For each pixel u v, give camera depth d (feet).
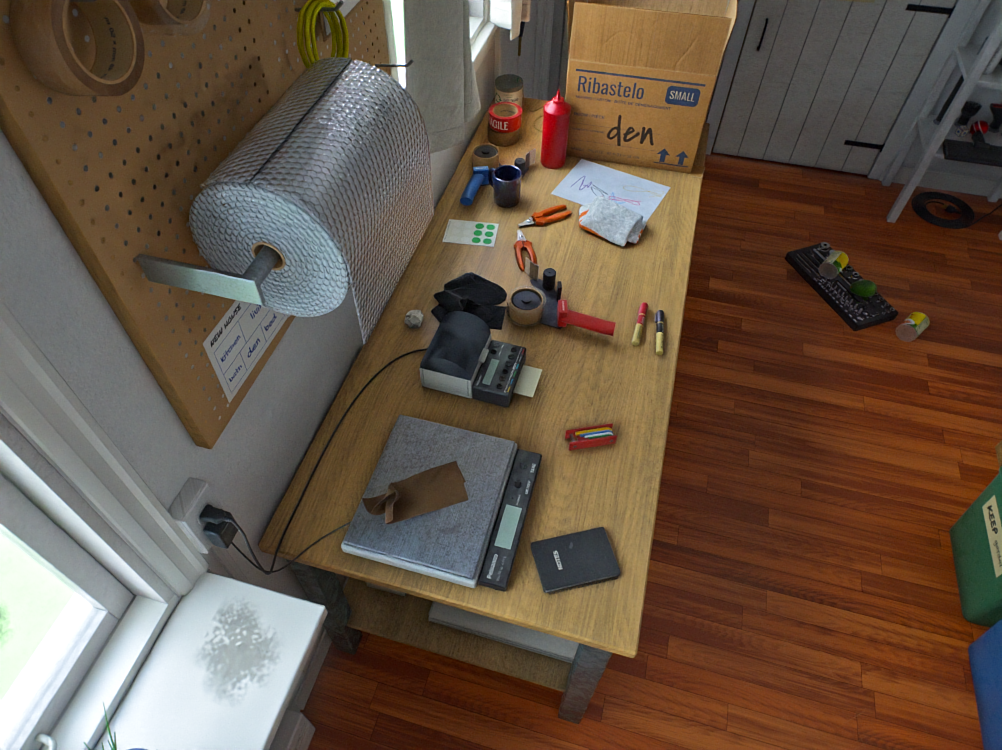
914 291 9.169
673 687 6.045
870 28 9.231
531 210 6.486
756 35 9.694
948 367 8.330
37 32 1.917
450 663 6.193
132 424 2.998
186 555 3.559
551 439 4.836
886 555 6.806
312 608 3.625
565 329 5.507
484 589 4.150
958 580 6.590
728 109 10.604
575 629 3.993
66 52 1.947
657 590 6.603
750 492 7.269
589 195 6.622
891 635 6.312
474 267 5.986
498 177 6.482
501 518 4.342
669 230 6.279
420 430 4.714
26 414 2.388
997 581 5.934
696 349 8.554
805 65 9.811
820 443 7.652
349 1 3.778
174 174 2.781
